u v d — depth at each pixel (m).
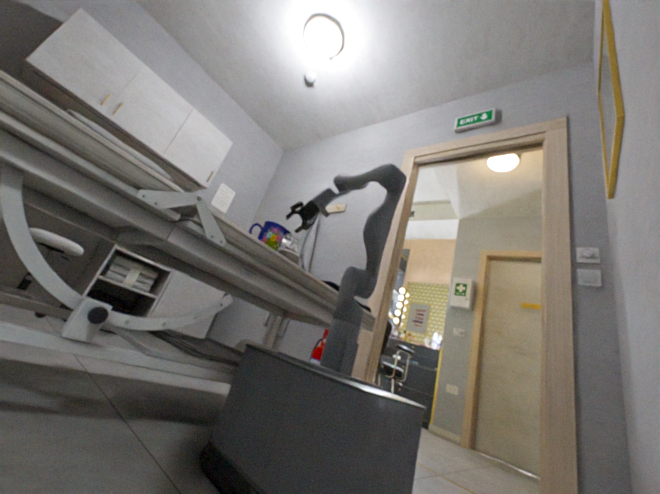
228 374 0.945
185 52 3.121
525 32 2.029
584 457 1.194
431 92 2.649
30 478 0.494
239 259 0.974
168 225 0.811
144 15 2.826
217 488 0.653
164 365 0.798
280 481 0.570
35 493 0.466
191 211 0.836
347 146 3.288
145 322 0.800
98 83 2.267
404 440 0.704
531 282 3.309
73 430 0.689
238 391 0.765
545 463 1.239
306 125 3.547
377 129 3.115
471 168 3.198
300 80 2.986
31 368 0.978
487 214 3.832
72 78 2.148
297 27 2.506
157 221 0.790
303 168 3.613
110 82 2.327
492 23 2.043
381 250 0.996
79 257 2.390
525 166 2.943
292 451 0.587
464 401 3.070
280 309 1.838
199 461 0.754
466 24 2.097
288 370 0.691
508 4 1.923
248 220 3.674
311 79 2.886
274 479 0.578
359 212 2.657
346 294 0.924
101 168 0.663
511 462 2.701
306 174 3.504
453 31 2.162
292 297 1.161
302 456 0.576
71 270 2.350
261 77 3.110
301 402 0.627
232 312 3.030
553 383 1.345
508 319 3.264
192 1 2.596
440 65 2.411
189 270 1.409
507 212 3.668
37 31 2.250
